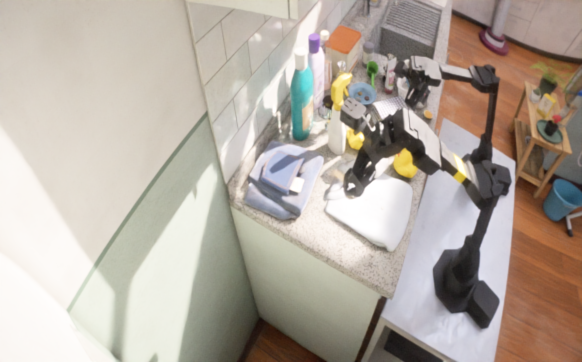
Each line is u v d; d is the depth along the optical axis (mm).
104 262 614
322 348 1391
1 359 207
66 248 503
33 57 359
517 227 1846
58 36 387
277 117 1166
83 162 508
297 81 1020
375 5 1591
